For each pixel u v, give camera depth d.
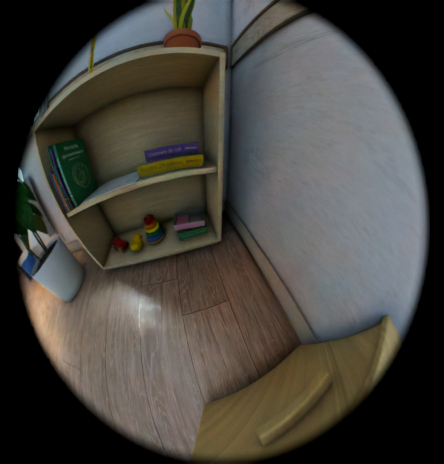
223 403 0.101
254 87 0.232
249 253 0.522
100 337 0.162
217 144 0.297
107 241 0.417
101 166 0.297
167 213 0.604
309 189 0.197
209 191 0.526
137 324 0.259
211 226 0.603
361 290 0.086
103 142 0.249
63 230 0.282
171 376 0.163
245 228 0.535
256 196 0.413
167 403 0.093
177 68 0.154
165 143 0.396
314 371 0.075
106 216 0.430
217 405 0.097
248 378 0.173
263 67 0.160
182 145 0.309
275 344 0.241
